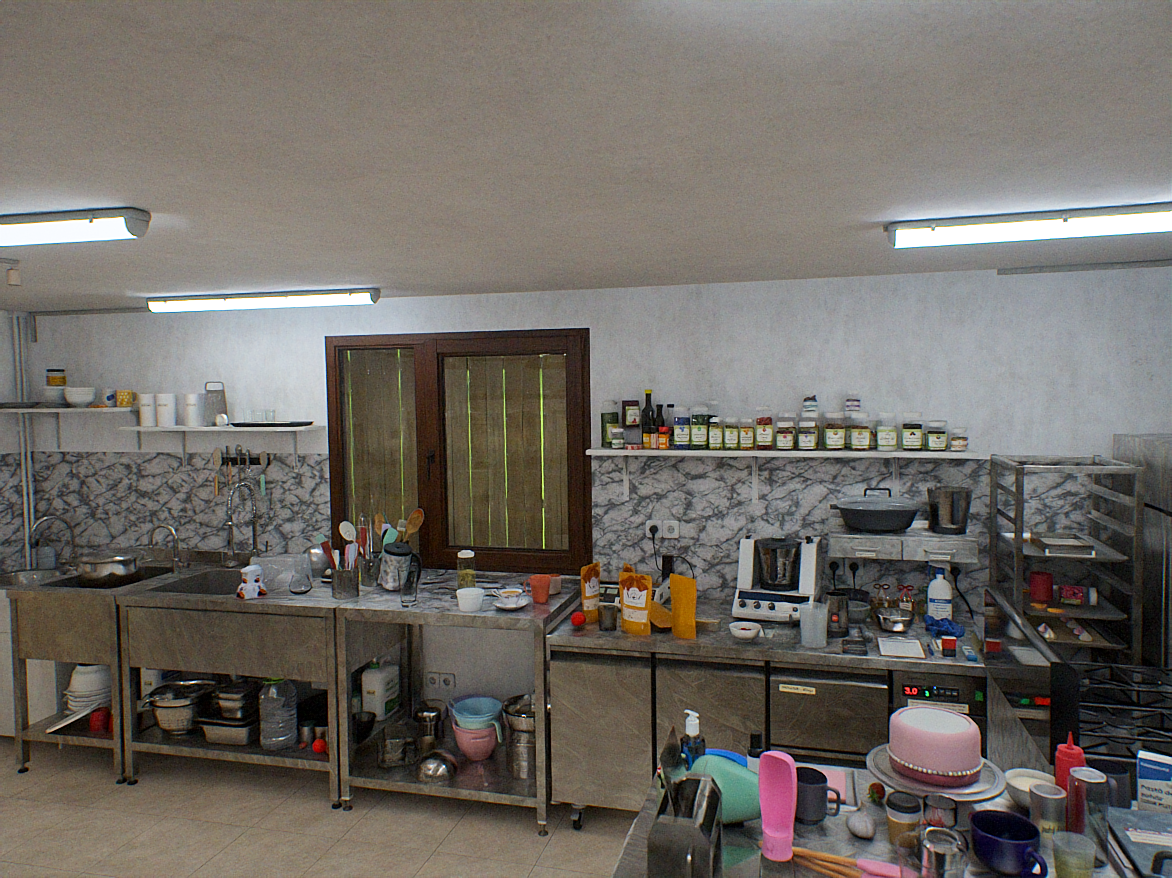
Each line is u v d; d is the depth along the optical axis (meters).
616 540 4.084
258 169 1.799
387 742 3.795
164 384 4.712
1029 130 1.607
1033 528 3.601
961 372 3.637
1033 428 3.579
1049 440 3.566
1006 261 3.355
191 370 4.661
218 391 4.496
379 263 3.143
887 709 3.107
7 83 1.304
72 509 4.926
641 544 4.053
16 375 4.850
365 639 3.943
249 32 1.118
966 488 3.590
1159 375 3.449
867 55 1.222
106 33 1.123
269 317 4.513
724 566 3.954
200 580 4.423
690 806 1.647
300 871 3.269
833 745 3.166
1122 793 1.835
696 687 3.289
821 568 3.749
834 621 3.325
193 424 4.527
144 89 1.326
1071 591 3.254
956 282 3.621
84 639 4.039
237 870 3.288
